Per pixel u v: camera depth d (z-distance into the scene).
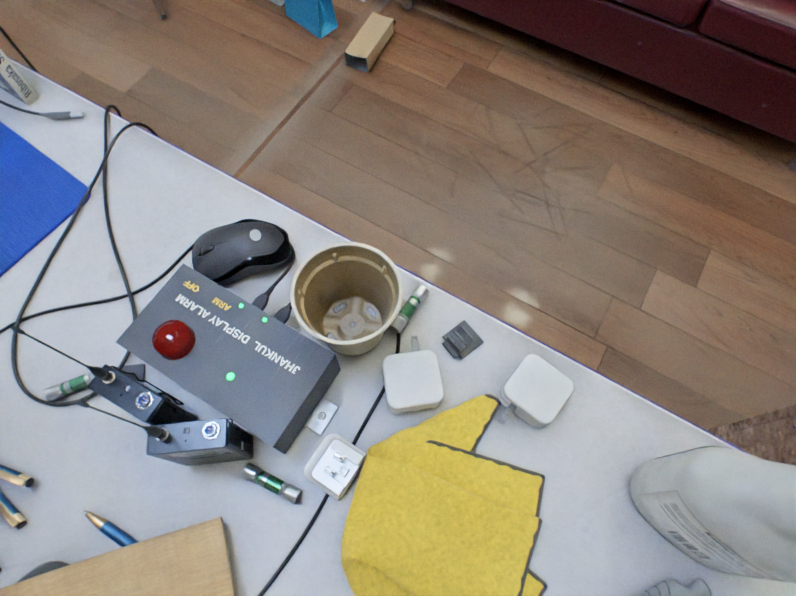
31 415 0.476
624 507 0.445
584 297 1.399
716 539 0.358
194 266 0.519
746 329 1.362
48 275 0.535
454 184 1.550
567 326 1.364
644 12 1.430
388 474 0.439
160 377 0.491
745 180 1.561
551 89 1.709
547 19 1.586
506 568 0.423
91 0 1.887
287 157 1.590
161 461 0.459
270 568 0.425
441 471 0.450
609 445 0.466
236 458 0.444
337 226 1.489
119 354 0.500
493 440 0.468
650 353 1.334
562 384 0.458
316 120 1.651
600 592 0.418
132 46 1.788
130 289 0.529
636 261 1.445
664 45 1.460
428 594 0.407
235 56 1.768
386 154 1.596
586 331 1.358
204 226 0.560
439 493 0.434
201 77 1.728
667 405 1.278
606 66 1.754
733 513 0.330
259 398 0.430
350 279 0.495
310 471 0.427
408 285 0.531
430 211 1.511
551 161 1.587
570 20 1.550
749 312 1.382
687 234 1.481
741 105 1.480
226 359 0.444
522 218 1.502
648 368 1.317
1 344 0.504
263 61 1.759
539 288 1.409
